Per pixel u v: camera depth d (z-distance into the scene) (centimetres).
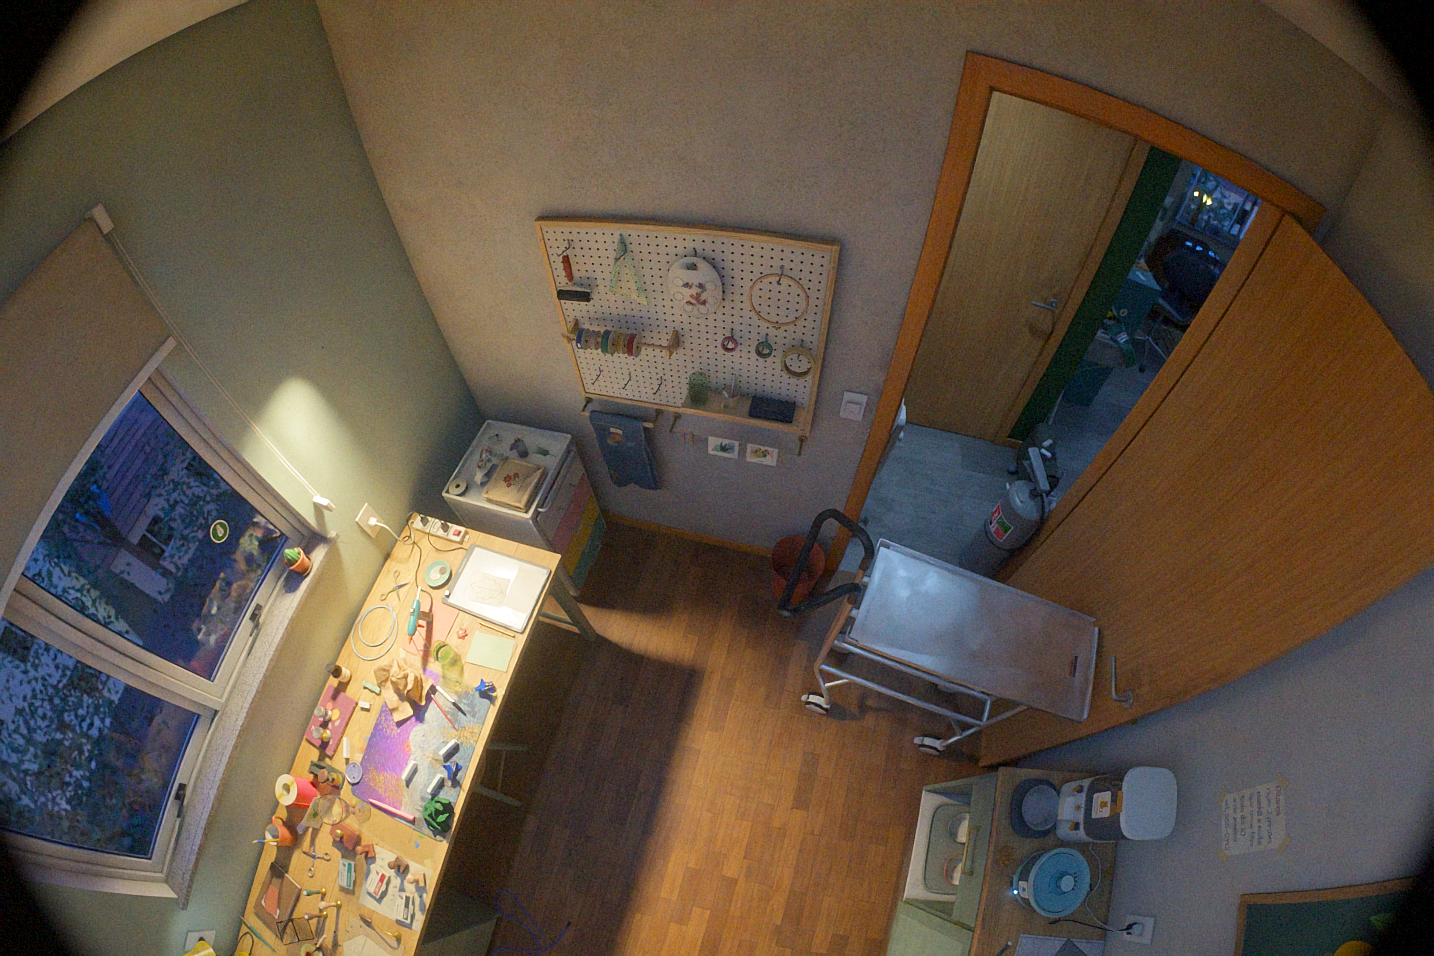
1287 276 66.6
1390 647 41.5
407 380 165.3
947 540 255.1
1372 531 44.2
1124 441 142.8
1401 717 34.4
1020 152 159.3
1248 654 70.7
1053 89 70.2
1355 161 44.6
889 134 91.1
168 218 65.3
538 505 177.9
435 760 130.2
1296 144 51.9
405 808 120.9
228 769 96.6
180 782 86.1
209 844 86.0
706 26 80.3
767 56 83.5
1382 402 43.0
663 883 169.7
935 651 133.6
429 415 181.7
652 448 205.5
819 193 107.0
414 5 78.6
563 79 94.5
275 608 125.1
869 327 134.2
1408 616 38.7
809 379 152.5
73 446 52.4
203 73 57.0
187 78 53.9
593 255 133.5
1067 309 205.7
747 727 206.8
